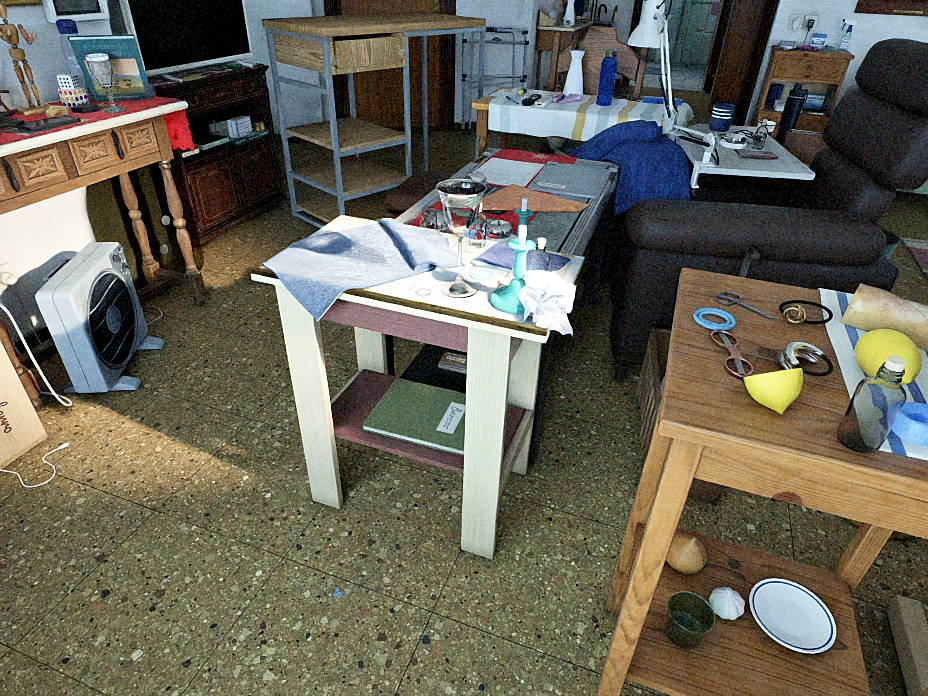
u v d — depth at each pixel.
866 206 1.827
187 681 1.192
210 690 1.179
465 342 1.136
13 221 1.984
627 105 2.714
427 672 1.220
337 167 2.839
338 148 2.800
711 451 0.637
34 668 1.205
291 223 3.235
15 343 2.068
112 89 1.952
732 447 0.596
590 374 2.123
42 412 1.867
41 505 1.557
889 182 1.742
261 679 1.199
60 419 1.842
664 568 1.080
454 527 1.534
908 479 0.548
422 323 1.149
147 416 1.865
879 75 1.861
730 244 1.711
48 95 2.004
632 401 1.998
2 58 1.848
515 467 1.693
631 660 0.935
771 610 1.007
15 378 1.642
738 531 1.549
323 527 1.522
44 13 1.936
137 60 1.878
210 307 2.447
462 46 4.646
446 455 1.390
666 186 2.285
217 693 1.175
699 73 8.225
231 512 1.555
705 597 1.032
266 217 3.298
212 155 2.837
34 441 1.736
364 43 2.670
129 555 1.436
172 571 1.402
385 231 1.400
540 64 5.051
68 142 1.765
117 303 1.994
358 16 3.032
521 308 1.098
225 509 1.563
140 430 1.810
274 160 3.271
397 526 1.532
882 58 1.872
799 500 0.630
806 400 0.643
